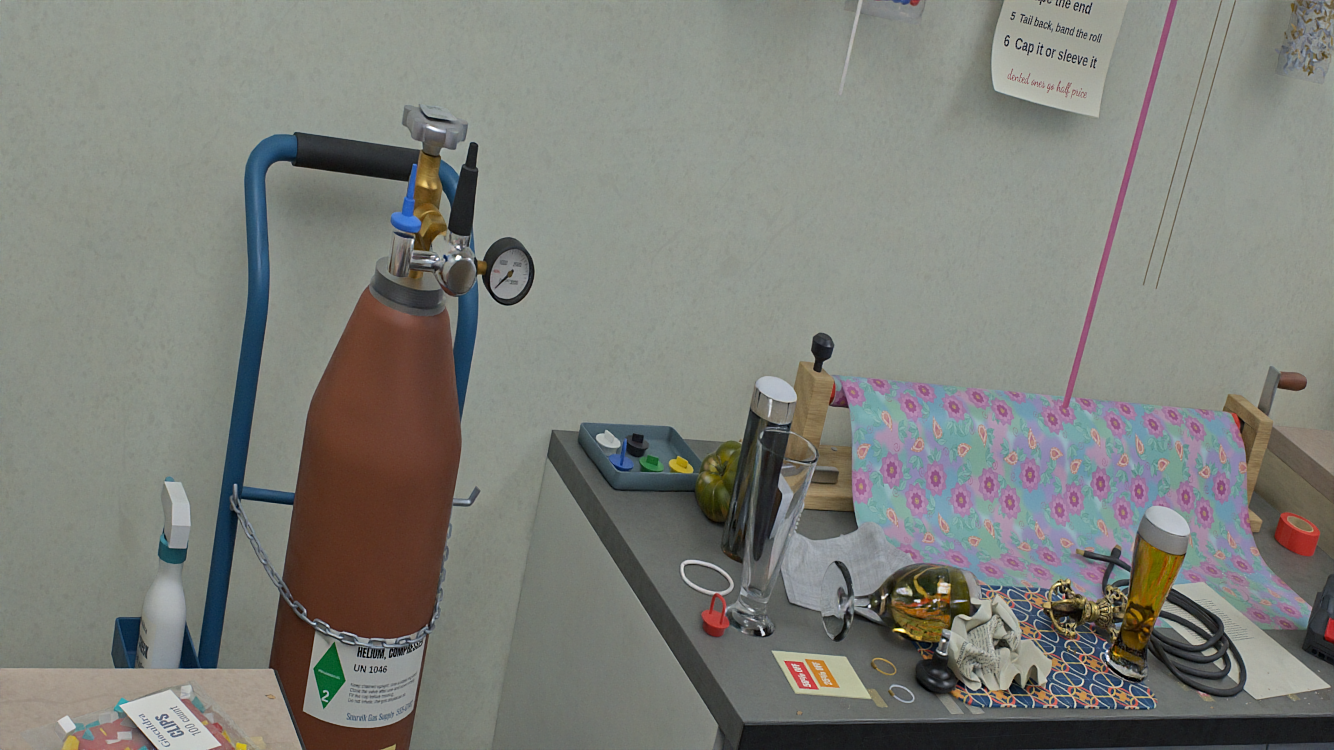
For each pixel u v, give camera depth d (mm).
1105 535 2744
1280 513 3075
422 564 2102
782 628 2258
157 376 2270
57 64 2098
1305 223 3033
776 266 2611
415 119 1993
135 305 2229
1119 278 2897
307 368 2352
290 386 2350
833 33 2526
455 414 2098
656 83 2434
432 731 2616
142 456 2295
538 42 2343
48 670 1620
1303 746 2545
